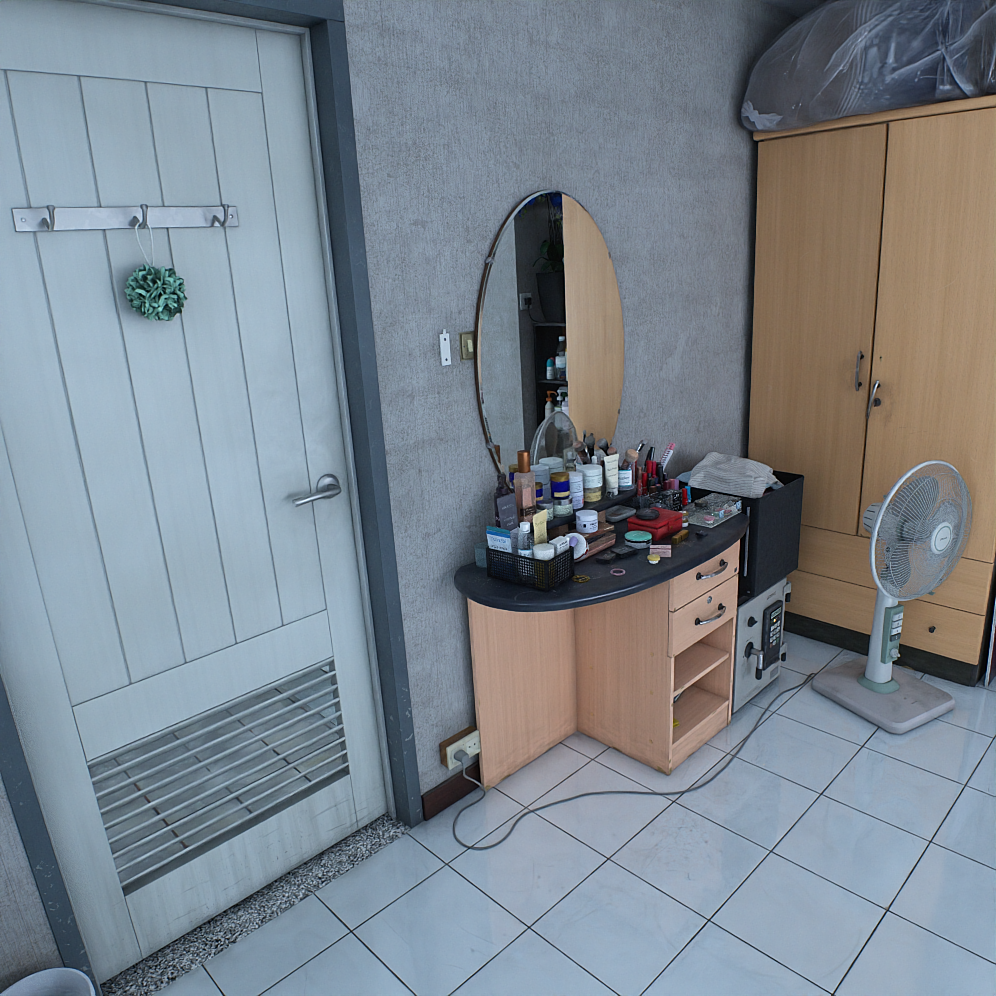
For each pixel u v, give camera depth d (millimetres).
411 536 1928
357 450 1824
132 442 1501
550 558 1848
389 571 1891
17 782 1361
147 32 1375
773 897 1800
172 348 1523
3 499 1352
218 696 1727
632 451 2299
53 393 1385
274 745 1855
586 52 2055
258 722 1812
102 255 1400
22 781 1367
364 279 1693
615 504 2266
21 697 1430
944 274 2349
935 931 1667
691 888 1845
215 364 1592
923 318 2426
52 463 1404
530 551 1876
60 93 1301
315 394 1766
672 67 2325
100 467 1466
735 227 2733
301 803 1943
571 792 2220
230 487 1664
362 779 2073
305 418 1758
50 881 1432
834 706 2557
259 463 1704
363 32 1585
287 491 1765
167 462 1557
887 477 2636
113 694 1556
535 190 2014
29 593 1410
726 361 2848
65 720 1495
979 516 2447
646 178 2330
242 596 1731
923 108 2262
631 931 1734
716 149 2566
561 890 1865
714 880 1865
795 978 1585
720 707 2425
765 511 2368
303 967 1683
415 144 1728
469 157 1842
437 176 1787
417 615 1990
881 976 1571
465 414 1983
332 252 1700
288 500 1771
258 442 1692
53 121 1302
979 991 1515
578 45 2029
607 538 2120
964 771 2187
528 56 1914
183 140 1462
